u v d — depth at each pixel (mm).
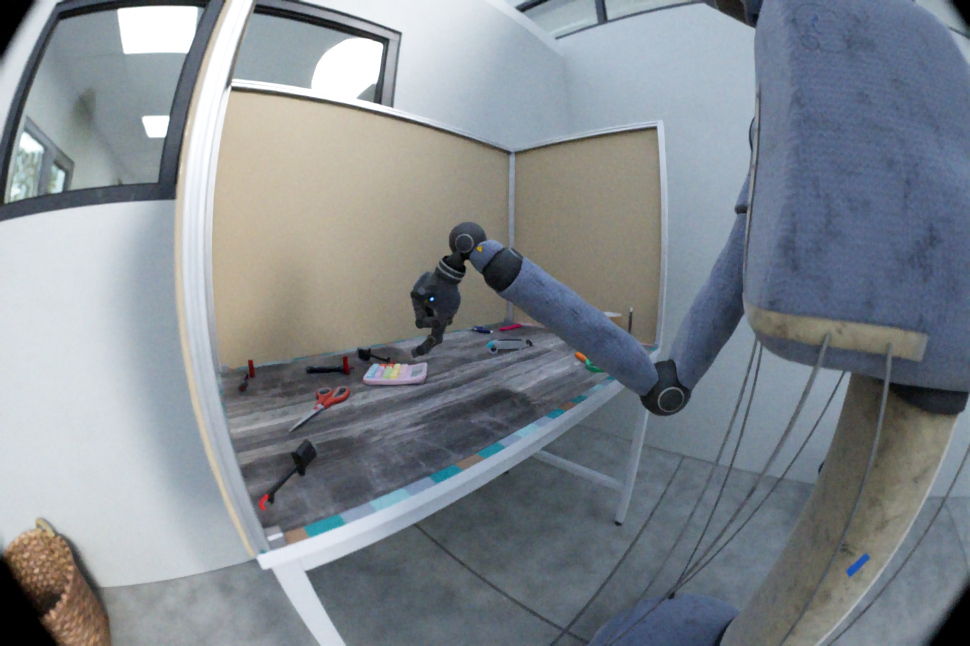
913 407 149
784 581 304
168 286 663
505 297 660
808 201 208
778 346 261
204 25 539
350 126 921
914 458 129
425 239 1201
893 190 137
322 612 275
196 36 536
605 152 1176
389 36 1065
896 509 132
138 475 551
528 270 638
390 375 743
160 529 570
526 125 1733
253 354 792
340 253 969
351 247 994
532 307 639
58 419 332
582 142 1237
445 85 1300
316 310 931
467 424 567
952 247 82
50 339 335
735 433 1473
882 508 152
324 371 785
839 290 196
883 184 145
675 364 628
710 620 514
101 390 484
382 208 1057
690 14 1293
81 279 428
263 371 751
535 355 1011
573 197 1300
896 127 116
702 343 562
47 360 320
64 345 380
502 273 636
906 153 114
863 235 171
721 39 1222
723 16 1158
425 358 959
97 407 466
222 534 754
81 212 399
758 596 381
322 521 297
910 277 134
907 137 108
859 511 191
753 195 339
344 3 871
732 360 1491
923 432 126
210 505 739
